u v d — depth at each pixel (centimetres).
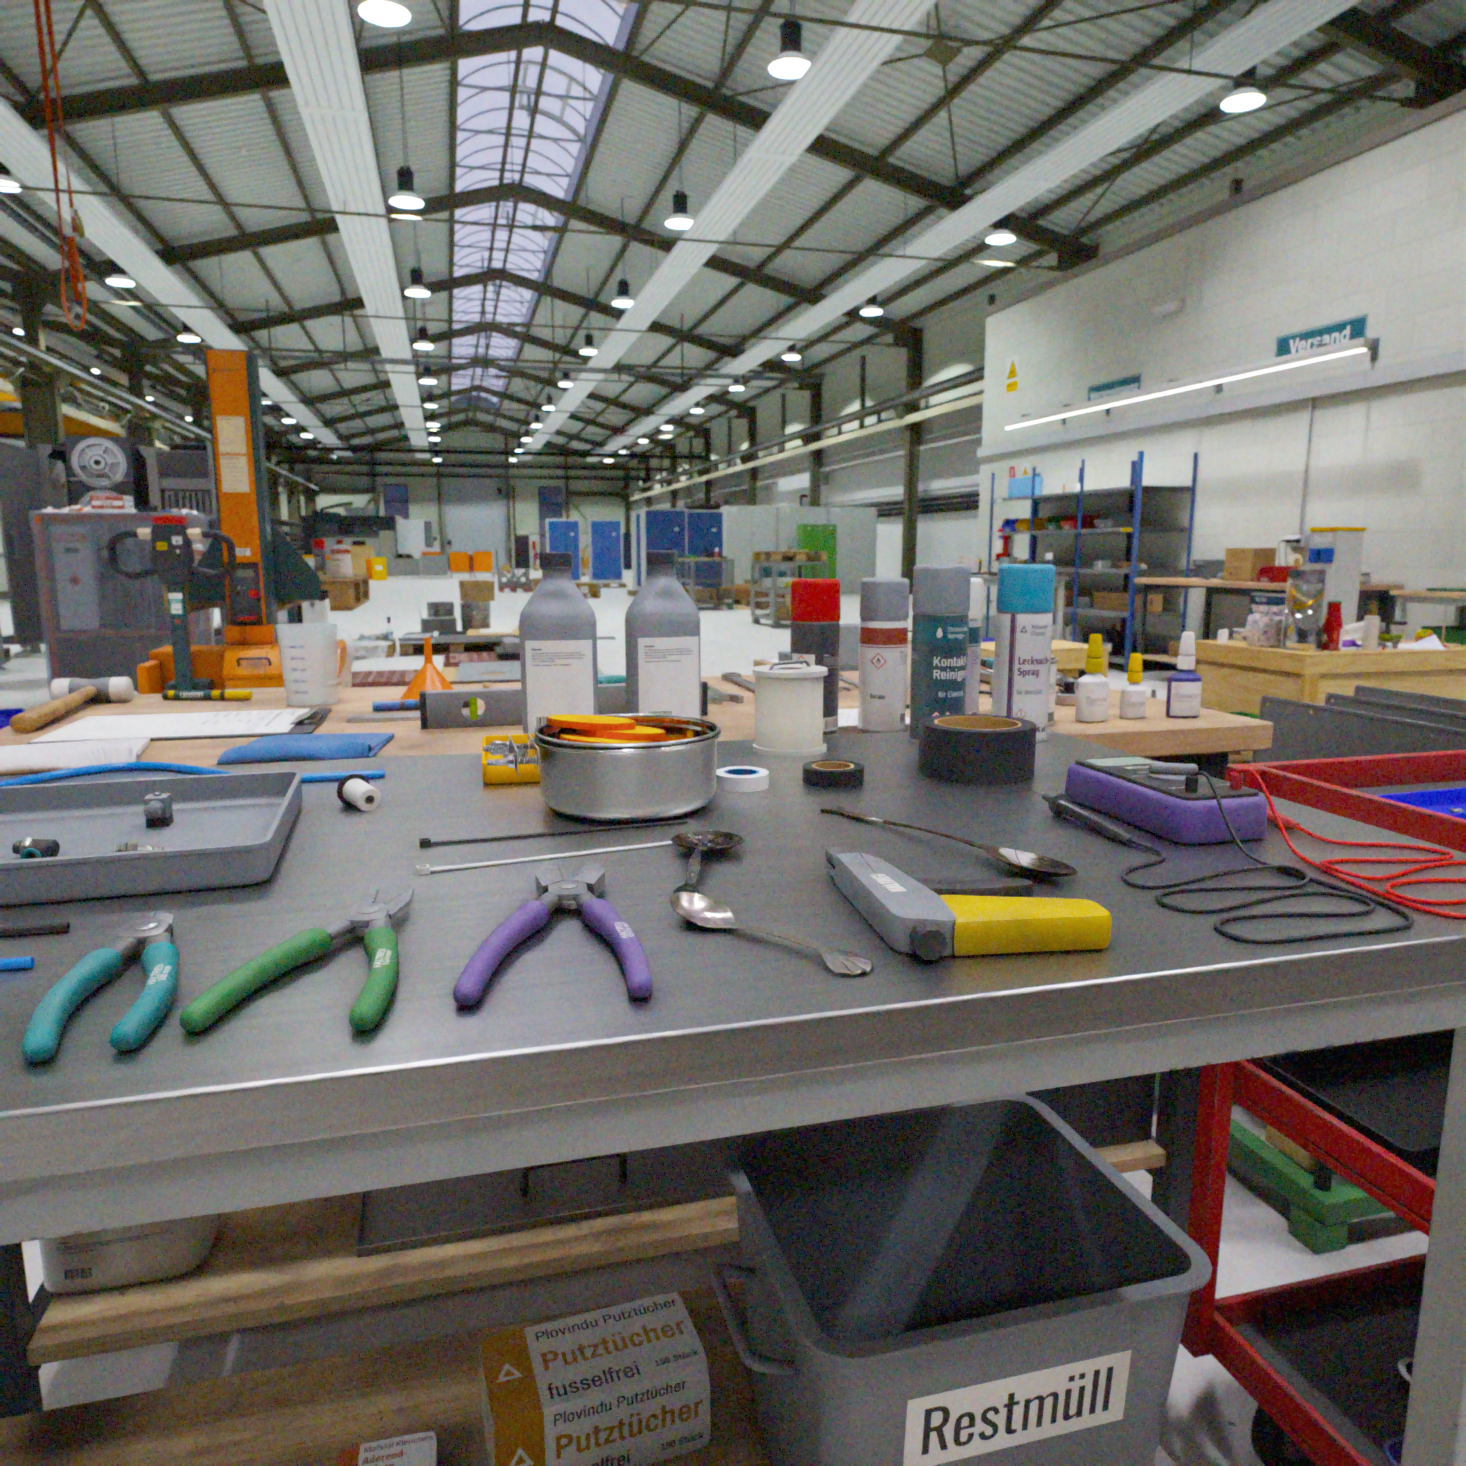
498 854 75.8
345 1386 113.2
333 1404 110.8
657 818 84.5
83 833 80.0
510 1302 158.2
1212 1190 123.6
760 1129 54.0
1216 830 77.9
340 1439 106.4
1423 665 444.2
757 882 69.3
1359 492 786.2
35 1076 43.7
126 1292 130.3
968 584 116.2
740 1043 48.7
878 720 137.2
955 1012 51.5
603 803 83.1
